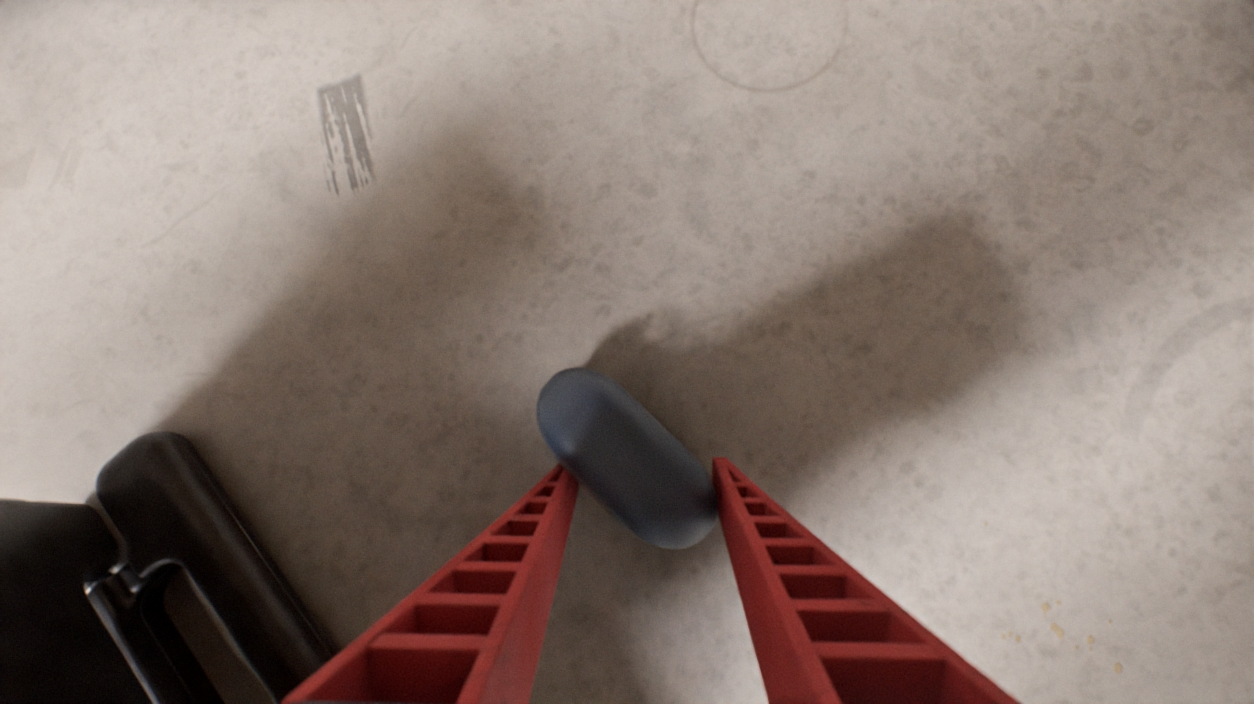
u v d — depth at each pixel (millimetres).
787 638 78
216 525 177
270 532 191
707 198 194
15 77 228
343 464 192
